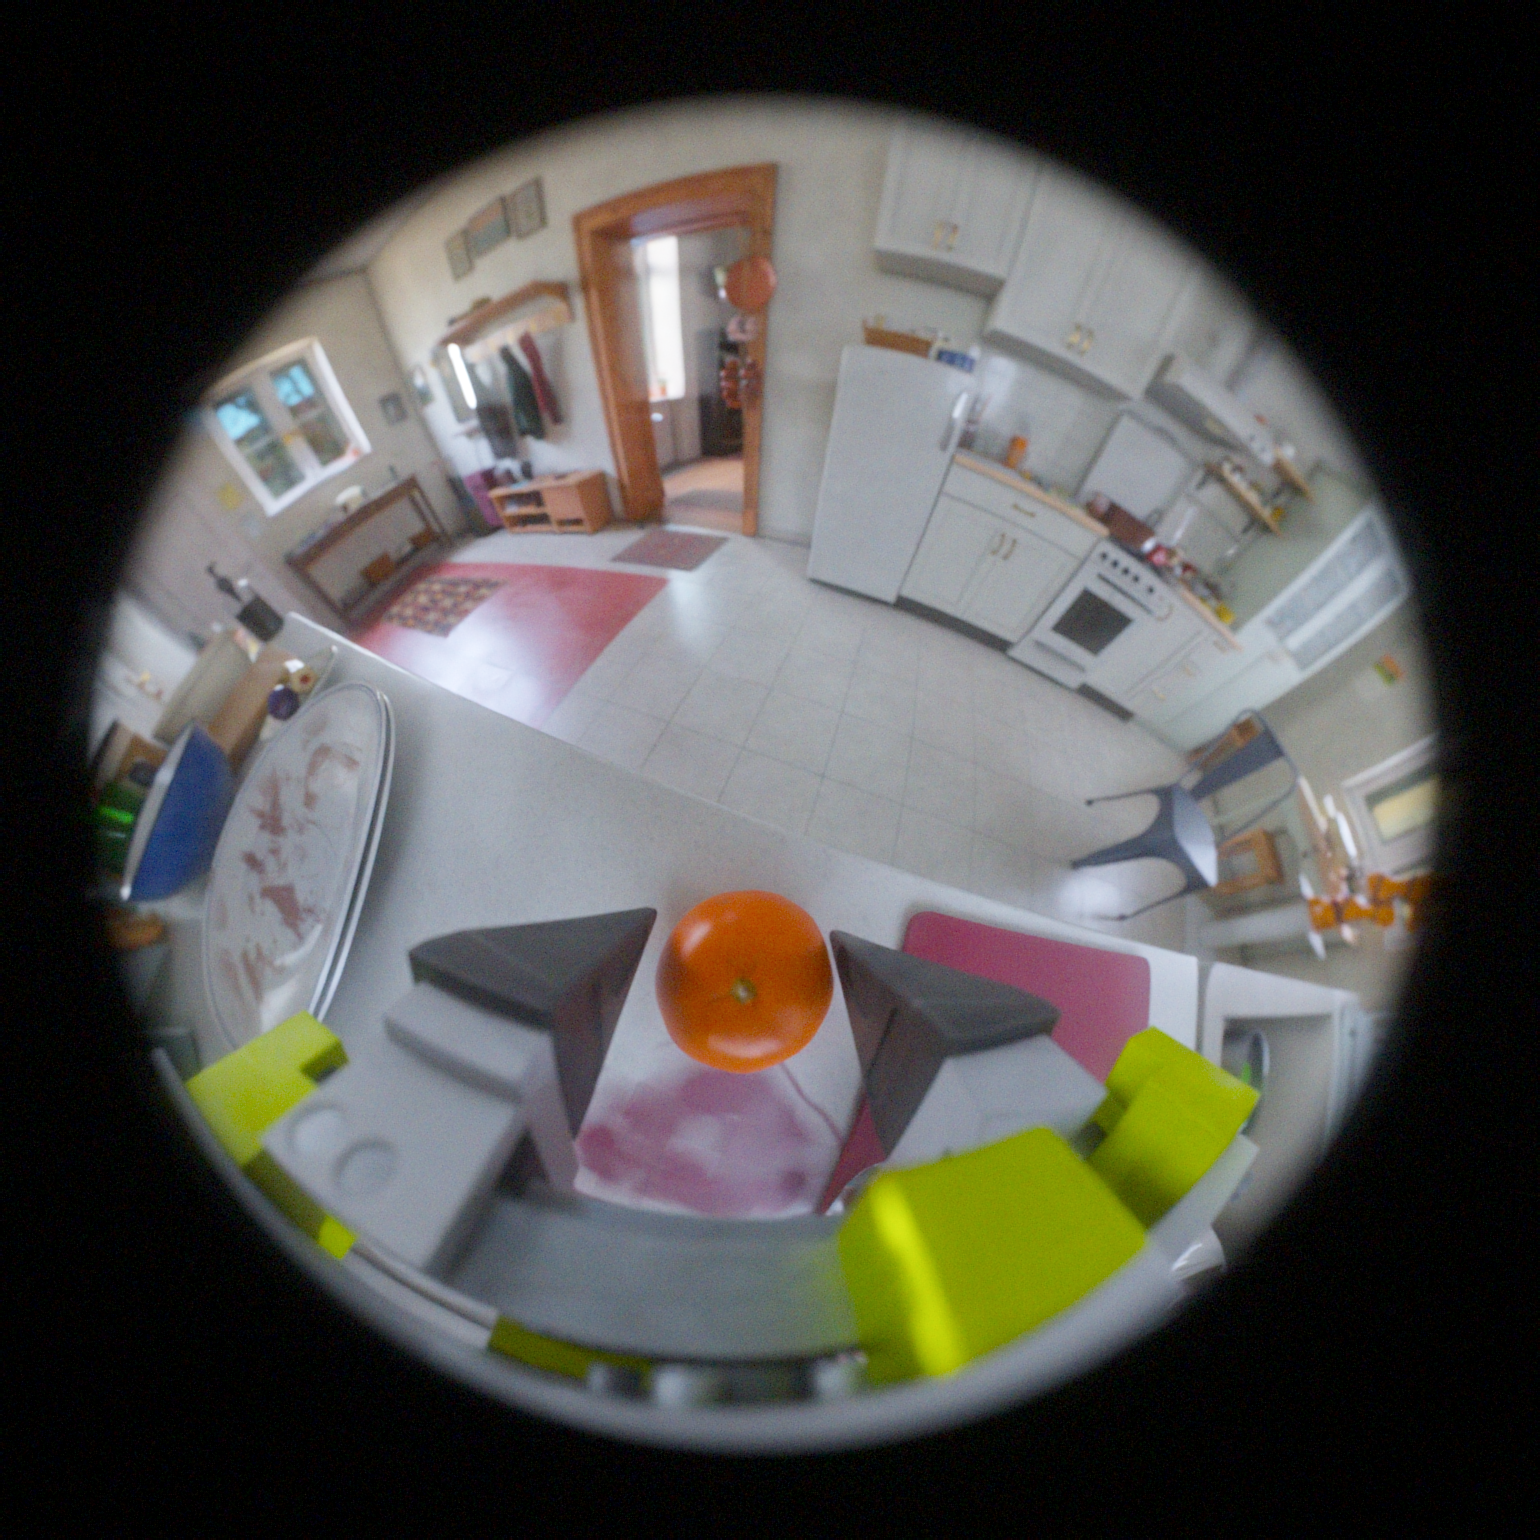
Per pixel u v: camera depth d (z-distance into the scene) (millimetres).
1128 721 1486
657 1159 63
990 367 692
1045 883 981
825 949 79
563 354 974
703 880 110
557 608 1552
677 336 1776
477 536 2217
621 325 909
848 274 523
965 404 665
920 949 97
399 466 1331
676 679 1314
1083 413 644
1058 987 88
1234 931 616
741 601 1600
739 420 3295
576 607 1553
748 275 582
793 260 503
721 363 2414
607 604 1564
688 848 114
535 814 115
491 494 1741
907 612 1674
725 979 65
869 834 1050
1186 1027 71
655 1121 70
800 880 111
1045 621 1245
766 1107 75
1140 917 897
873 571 1466
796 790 1110
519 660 1351
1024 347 499
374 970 74
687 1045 59
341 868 78
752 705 1269
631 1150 63
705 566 1771
